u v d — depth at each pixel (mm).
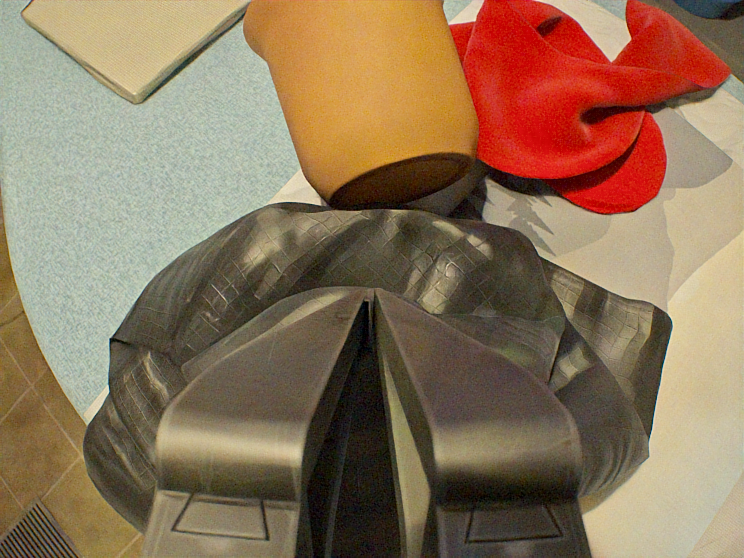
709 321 234
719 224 250
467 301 211
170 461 70
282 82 212
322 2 195
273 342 102
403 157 194
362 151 194
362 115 191
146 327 221
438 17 208
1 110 291
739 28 1294
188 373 137
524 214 253
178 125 278
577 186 254
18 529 1013
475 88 260
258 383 84
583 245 247
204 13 291
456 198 260
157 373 212
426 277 209
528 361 181
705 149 264
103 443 219
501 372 90
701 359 229
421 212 209
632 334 224
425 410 77
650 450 217
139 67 281
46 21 298
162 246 256
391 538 146
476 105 258
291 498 71
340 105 194
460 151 203
